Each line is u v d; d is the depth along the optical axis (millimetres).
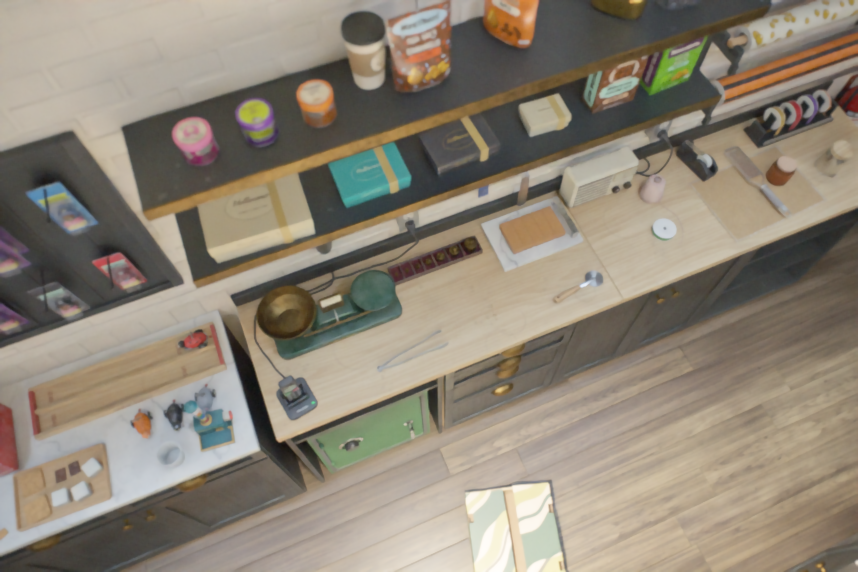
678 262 2256
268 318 2004
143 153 1383
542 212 2305
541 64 1494
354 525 2736
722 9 1573
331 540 2709
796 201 2368
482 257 2270
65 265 1689
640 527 2725
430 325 2153
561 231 2267
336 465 2717
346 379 2069
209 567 2665
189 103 1451
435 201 1703
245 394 2151
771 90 2453
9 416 1984
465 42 1528
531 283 2222
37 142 1361
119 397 2039
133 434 1993
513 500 2775
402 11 1469
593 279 2218
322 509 2766
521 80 1471
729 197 2378
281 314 2034
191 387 2060
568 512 2754
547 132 1784
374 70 1410
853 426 2914
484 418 2942
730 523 2729
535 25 1552
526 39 1487
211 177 1353
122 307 1982
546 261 2261
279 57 1445
